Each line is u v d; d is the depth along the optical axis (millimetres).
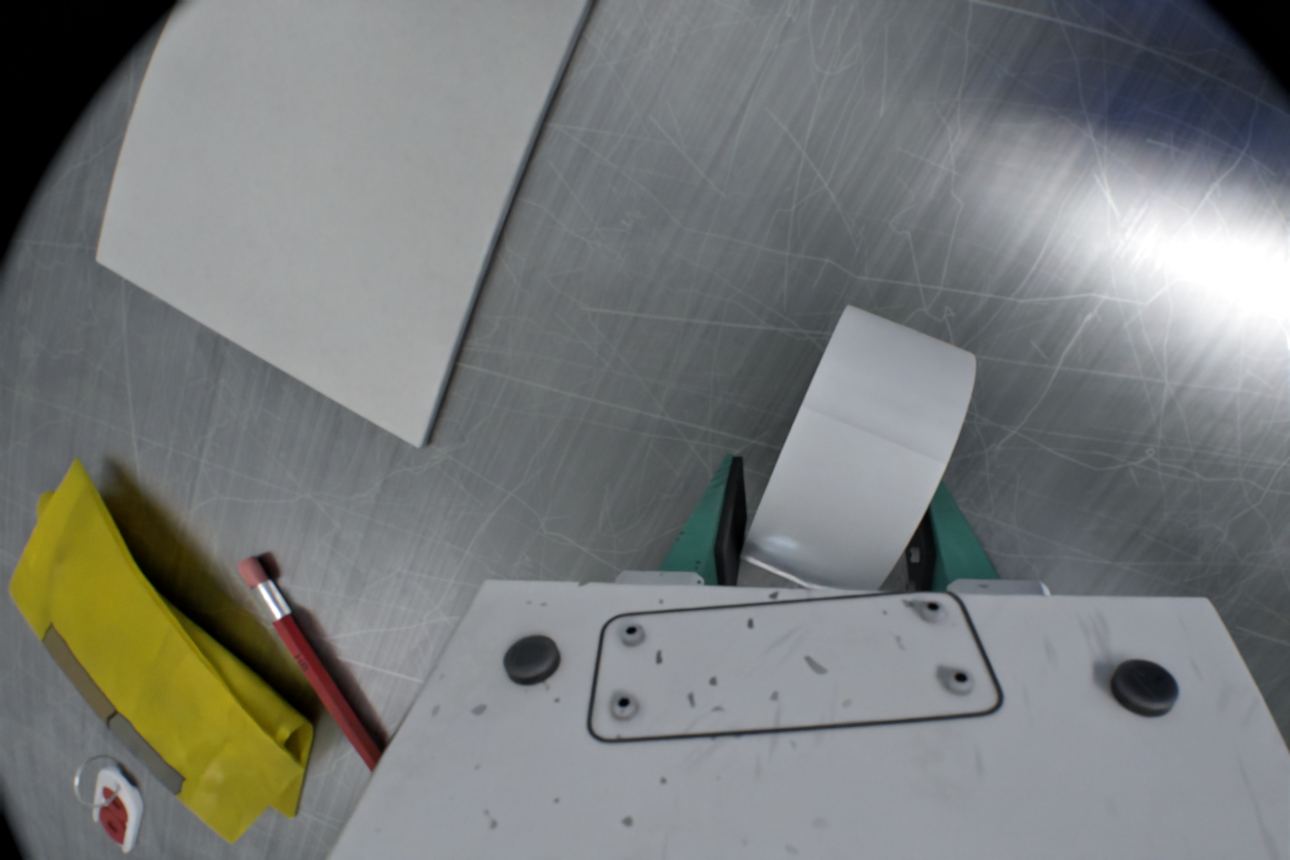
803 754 58
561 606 77
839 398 106
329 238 170
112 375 207
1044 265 137
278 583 212
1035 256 137
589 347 166
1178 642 62
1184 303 132
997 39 127
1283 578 141
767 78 139
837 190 143
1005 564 157
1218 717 55
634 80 146
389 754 63
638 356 163
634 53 144
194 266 182
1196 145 123
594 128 151
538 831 55
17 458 233
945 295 144
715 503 123
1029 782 53
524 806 57
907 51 131
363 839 56
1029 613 68
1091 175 130
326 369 181
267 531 207
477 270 163
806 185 144
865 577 114
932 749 57
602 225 157
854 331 111
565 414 172
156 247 184
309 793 237
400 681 210
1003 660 63
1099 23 120
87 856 309
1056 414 145
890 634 68
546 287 164
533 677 67
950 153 135
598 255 159
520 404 174
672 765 59
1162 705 55
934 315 146
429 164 158
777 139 143
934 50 130
